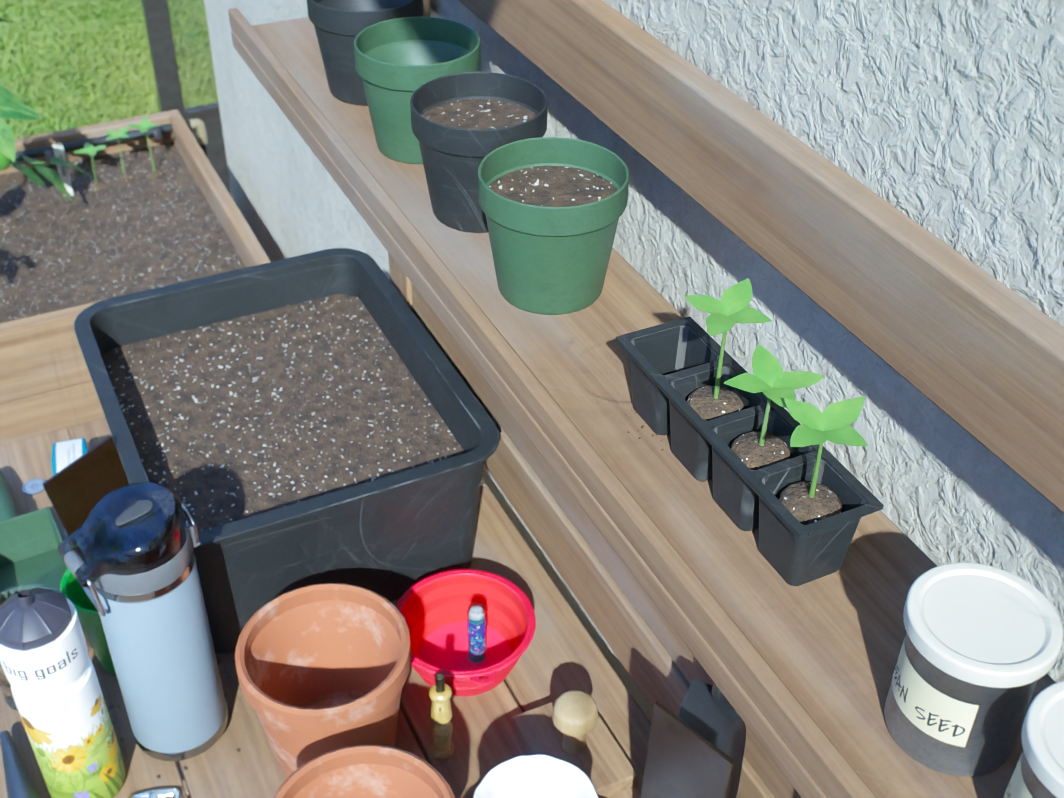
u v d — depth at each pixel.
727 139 0.790
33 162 2.116
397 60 1.077
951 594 0.579
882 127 0.724
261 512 1.174
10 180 2.255
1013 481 0.702
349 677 1.141
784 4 0.776
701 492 0.742
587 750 1.100
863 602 0.675
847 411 0.649
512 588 1.199
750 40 0.818
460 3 1.232
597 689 1.173
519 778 1.013
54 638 0.954
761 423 0.724
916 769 0.593
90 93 4.230
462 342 0.876
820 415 0.649
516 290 0.877
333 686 1.147
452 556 1.248
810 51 0.765
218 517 1.167
